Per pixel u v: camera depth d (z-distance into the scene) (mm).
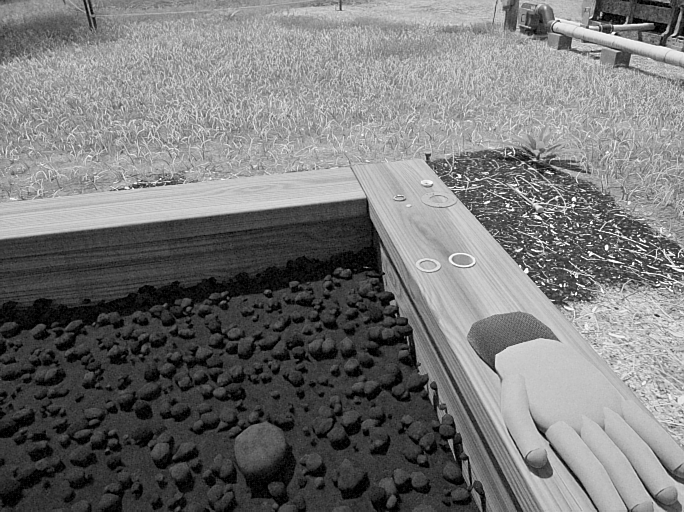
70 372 710
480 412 476
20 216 824
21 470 563
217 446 591
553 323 556
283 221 837
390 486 519
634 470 394
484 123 3005
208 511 529
